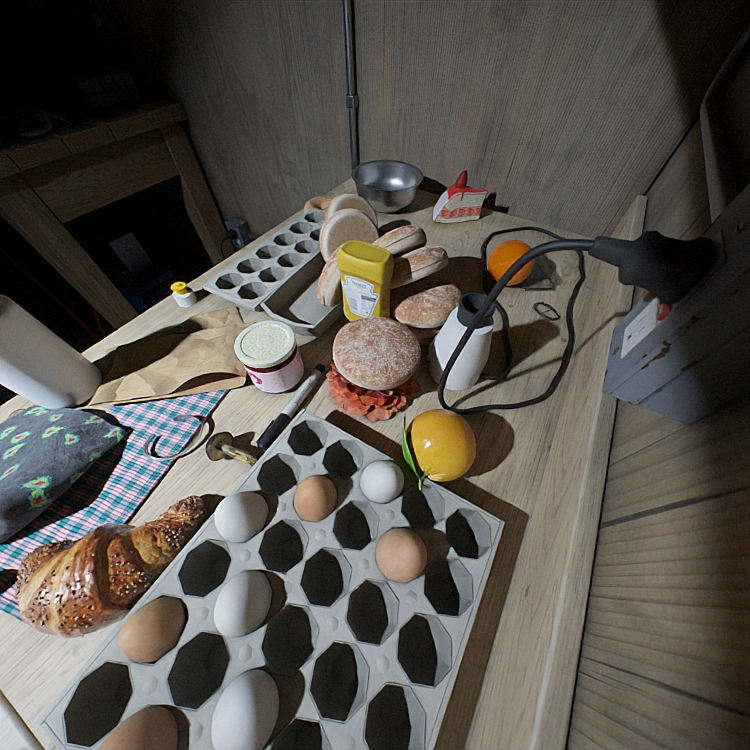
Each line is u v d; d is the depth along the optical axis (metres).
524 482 0.360
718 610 0.136
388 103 0.738
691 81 0.498
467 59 0.613
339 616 0.254
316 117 0.850
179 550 0.285
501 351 0.478
